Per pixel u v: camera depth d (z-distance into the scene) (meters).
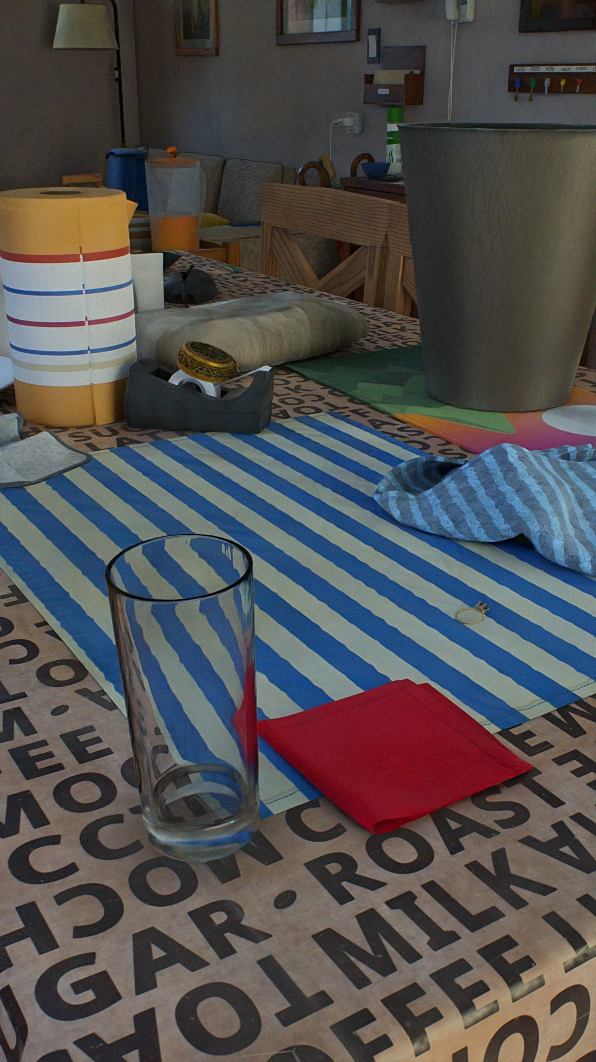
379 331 1.579
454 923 0.464
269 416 1.133
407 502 0.887
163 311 1.391
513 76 3.472
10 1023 0.417
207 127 5.326
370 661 0.676
